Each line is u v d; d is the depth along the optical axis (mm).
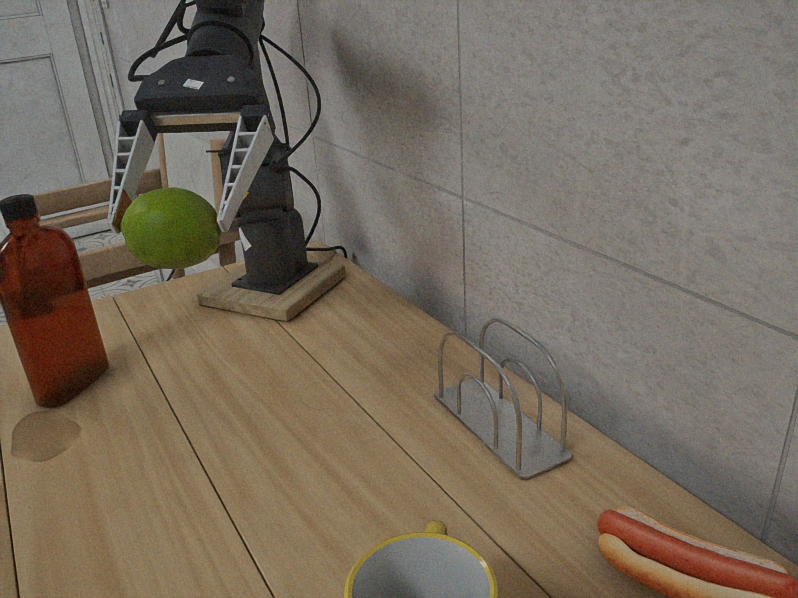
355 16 868
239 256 1673
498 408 667
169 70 544
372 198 969
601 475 580
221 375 760
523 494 566
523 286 723
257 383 741
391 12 794
